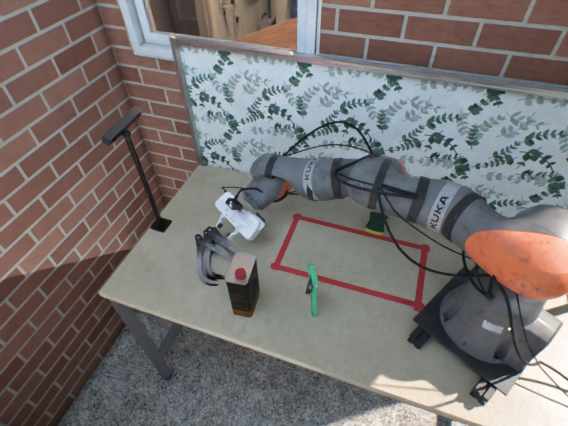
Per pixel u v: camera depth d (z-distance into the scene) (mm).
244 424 1691
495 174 1248
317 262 1313
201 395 1779
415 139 1257
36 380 1516
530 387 1018
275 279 1268
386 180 947
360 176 975
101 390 1803
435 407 987
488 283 949
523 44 1020
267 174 1221
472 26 1030
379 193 925
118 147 1656
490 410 980
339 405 1739
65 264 1520
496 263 802
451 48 1085
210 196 1552
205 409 1737
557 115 1056
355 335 1127
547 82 1065
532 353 932
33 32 1174
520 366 988
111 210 1708
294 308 1192
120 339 1978
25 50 1163
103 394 1790
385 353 1088
